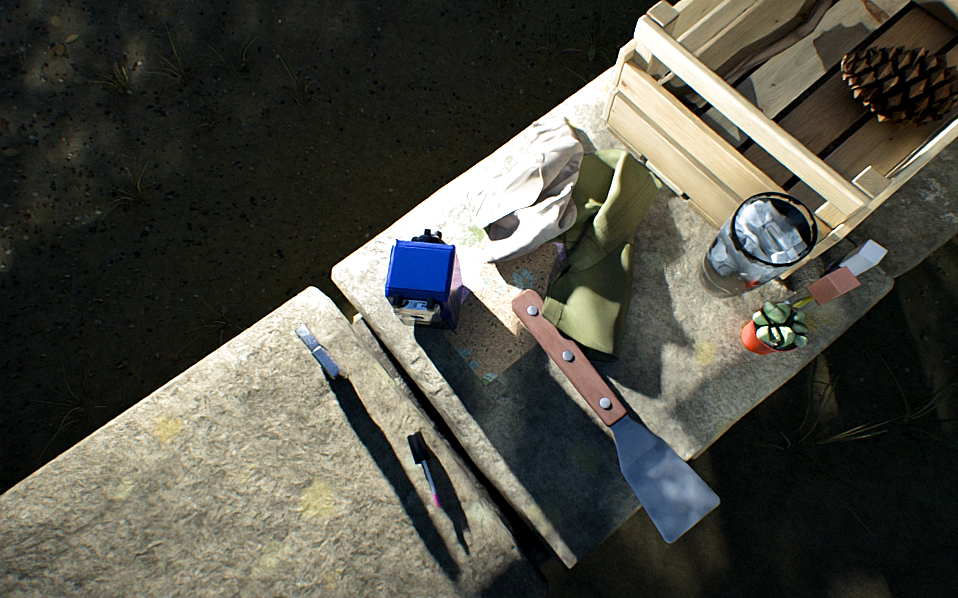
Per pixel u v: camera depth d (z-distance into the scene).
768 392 0.689
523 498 0.647
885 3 0.824
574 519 0.640
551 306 0.700
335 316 0.713
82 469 0.662
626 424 0.655
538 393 0.680
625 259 0.713
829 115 0.774
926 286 1.466
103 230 1.529
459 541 0.635
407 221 0.747
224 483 0.655
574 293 0.699
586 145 0.778
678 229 0.741
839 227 0.590
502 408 0.676
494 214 0.730
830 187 0.553
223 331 1.445
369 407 0.677
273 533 0.639
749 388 0.681
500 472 0.655
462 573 0.626
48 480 0.659
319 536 0.638
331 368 0.638
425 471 0.646
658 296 0.714
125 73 1.632
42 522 0.647
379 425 0.671
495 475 0.655
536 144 0.776
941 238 0.734
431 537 0.636
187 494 0.652
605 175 0.761
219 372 0.692
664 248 0.733
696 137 0.651
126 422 0.676
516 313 0.699
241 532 0.640
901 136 0.764
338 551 0.633
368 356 0.699
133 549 0.638
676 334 0.700
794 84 0.789
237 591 0.624
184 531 0.642
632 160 0.763
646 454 0.656
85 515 0.648
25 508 0.651
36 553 0.639
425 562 0.629
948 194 0.751
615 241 0.722
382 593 0.621
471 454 0.670
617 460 0.658
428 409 0.751
